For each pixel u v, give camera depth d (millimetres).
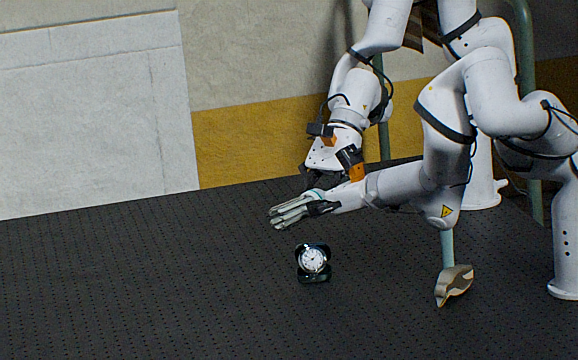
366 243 3356
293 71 5951
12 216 4319
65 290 3254
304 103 5989
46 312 3136
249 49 5890
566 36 6160
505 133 2625
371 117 3319
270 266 3273
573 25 6154
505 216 3439
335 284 3128
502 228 3362
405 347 2778
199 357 2828
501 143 2815
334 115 3243
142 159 4358
